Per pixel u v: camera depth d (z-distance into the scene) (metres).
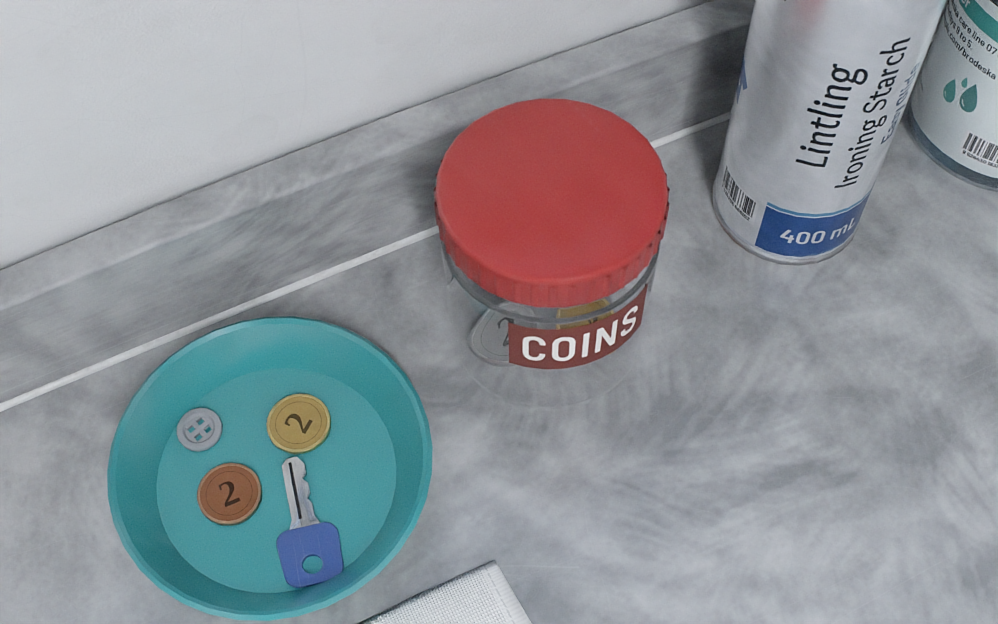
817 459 0.417
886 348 0.441
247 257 0.435
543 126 0.381
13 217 0.390
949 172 0.485
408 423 0.414
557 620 0.390
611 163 0.372
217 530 0.406
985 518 0.402
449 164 0.374
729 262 0.464
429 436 0.405
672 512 0.409
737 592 0.392
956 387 0.431
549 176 0.370
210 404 0.433
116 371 0.446
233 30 0.369
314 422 0.425
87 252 0.403
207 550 0.402
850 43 0.351
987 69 0.425
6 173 0.372
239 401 0.433
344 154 0.423
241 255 0.432
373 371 0.426
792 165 0.410
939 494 0.408
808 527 0.404
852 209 0.437
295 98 0.409
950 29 0.436
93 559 0.405
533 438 0.426
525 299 0.361
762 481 0.414
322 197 0.426
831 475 0.414
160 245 0.406
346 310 0.457
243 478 0.414
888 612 0.385
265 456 0.421
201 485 0.413
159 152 0.399
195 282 0.433
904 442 0.419
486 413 0.432
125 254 0.403
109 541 0.408
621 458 0.421
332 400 0.432
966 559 0.394
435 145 0.431
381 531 0.402
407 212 0.458
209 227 0.410
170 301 0.435
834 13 0.343
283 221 0.427
